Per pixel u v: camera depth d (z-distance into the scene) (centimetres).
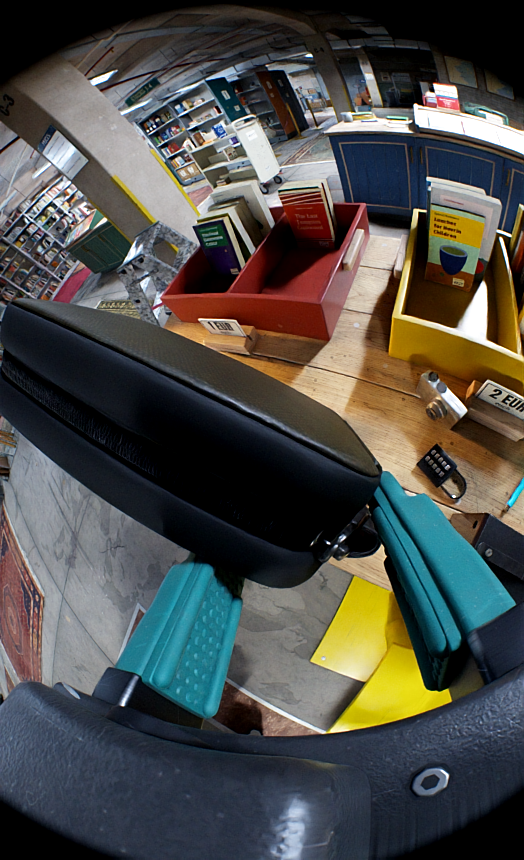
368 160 93.9
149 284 235.7
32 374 7.0
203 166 201.8
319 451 6.5
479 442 32.2
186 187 355.0
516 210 59.6
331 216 47.0
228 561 7.5
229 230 49.2
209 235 51.8
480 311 35.1
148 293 228.9
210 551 7.5
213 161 199.3
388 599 87.6
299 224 49.5
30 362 6.6
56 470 212.9
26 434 7.6
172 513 7.3
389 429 39.1
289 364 49.8
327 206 42.2
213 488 7.1
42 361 6.5
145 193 102.6
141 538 146.7
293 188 40.6
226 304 49.8
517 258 24.1
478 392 30.0
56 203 333.0
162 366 6.6
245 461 6.3
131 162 81.5
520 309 25.9
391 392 40.5
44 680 160.1
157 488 7.3
